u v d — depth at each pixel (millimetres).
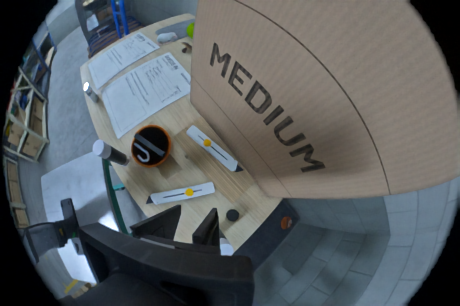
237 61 159
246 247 960
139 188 292
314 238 979
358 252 523
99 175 280
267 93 160
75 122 923
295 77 118
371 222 508
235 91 203
